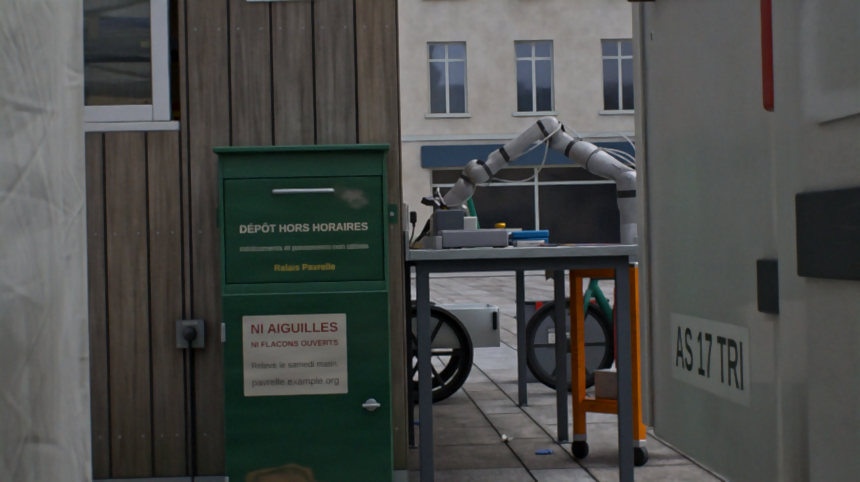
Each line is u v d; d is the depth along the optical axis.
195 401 4.669
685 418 2.561
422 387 4.747
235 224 4.320
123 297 4.655
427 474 4.746
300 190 4.289
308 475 4.316
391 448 4.330
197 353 4.665
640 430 5.528
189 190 4.672
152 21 4.670
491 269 4.760
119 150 4.657
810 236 1.451
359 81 4.696
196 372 4.665
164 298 4.661
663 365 2.732
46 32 2.625
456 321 7.816
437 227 5.013
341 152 4.337
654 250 2.788
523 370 7.655
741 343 2.179
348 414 4.323
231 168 4.320
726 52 2.229
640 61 2.828
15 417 2.444
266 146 4.297
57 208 2.782
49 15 2.649
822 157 1.435
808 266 1.459
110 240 4.654
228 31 4.682
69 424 2.940
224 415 4.315
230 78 4.681
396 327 4.698
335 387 4.322
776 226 2.006
